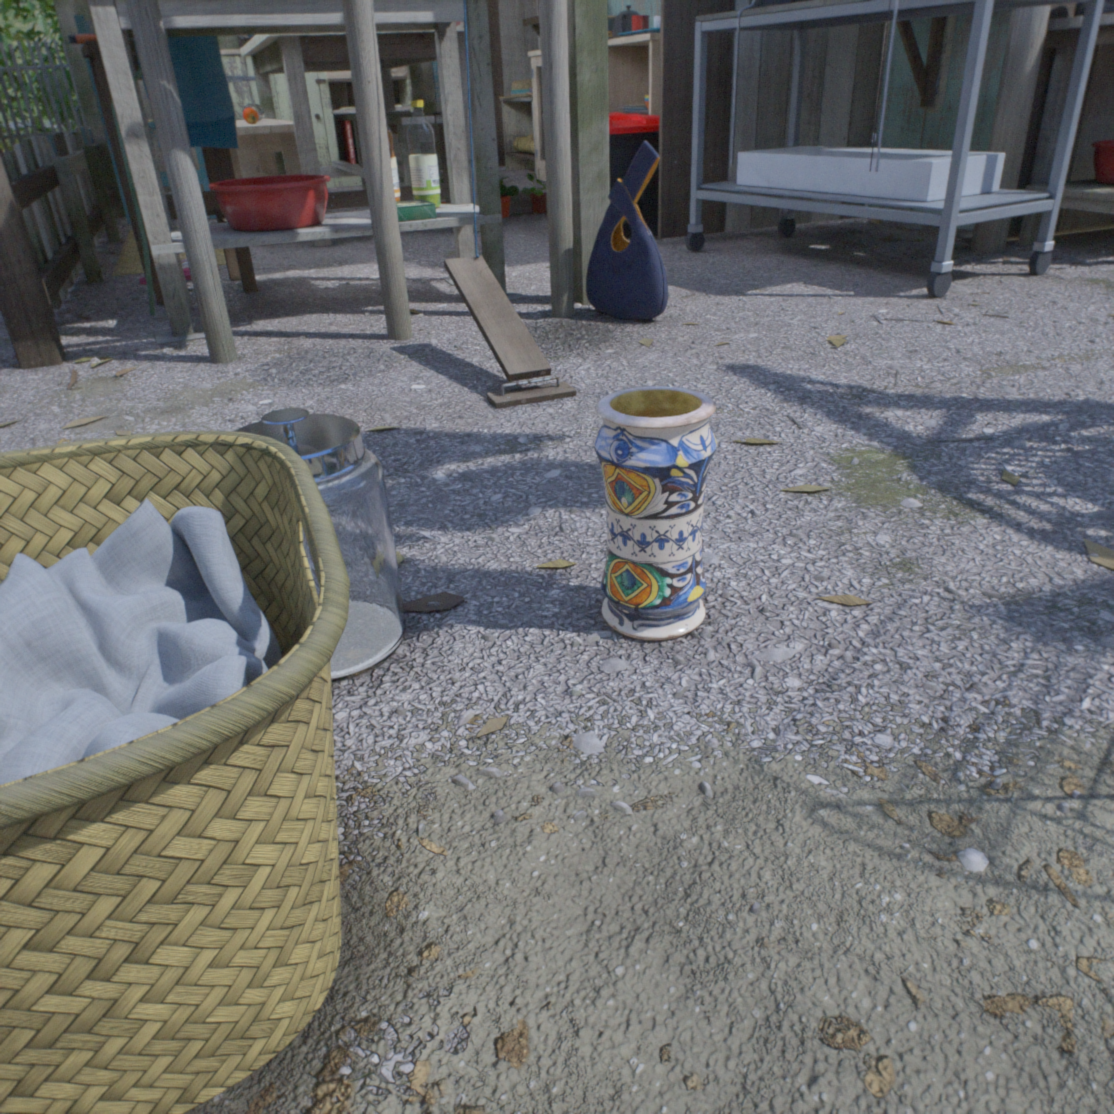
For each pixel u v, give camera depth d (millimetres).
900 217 2338
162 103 1775
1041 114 2801
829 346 1944
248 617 635
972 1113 506
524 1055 547
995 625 946
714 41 3000
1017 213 2346
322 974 569
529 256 3148
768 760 774
